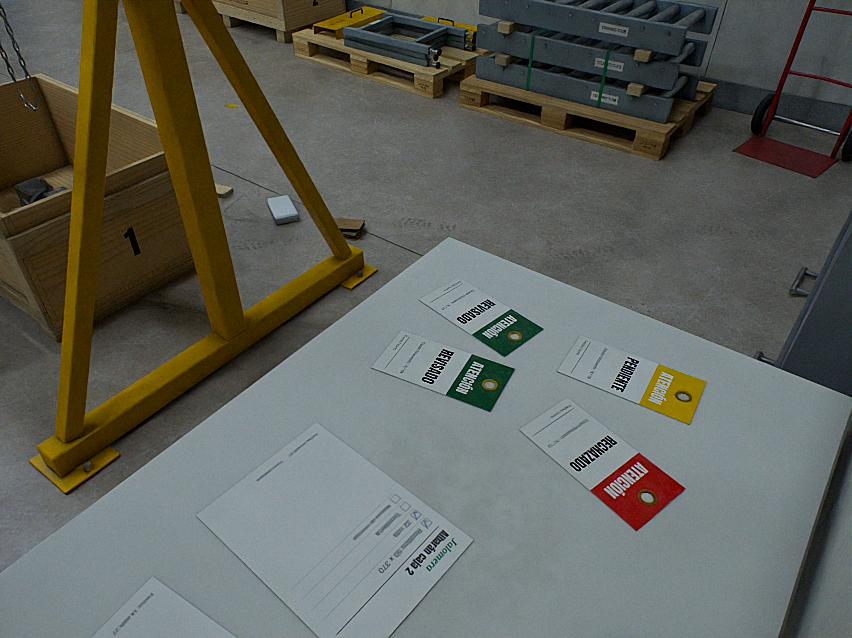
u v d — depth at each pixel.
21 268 1.954
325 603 0.540
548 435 0.679
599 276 2.512
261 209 2.883
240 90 1.775
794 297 2.417
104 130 1.495
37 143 2.809
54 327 2.115
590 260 2.595
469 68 4.053
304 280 2.328
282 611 0.536
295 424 0.689
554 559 0.573
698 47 3.367
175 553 0.576
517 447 0.668
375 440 0.673
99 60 1.427
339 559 0.570
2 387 2.038
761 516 0.609
